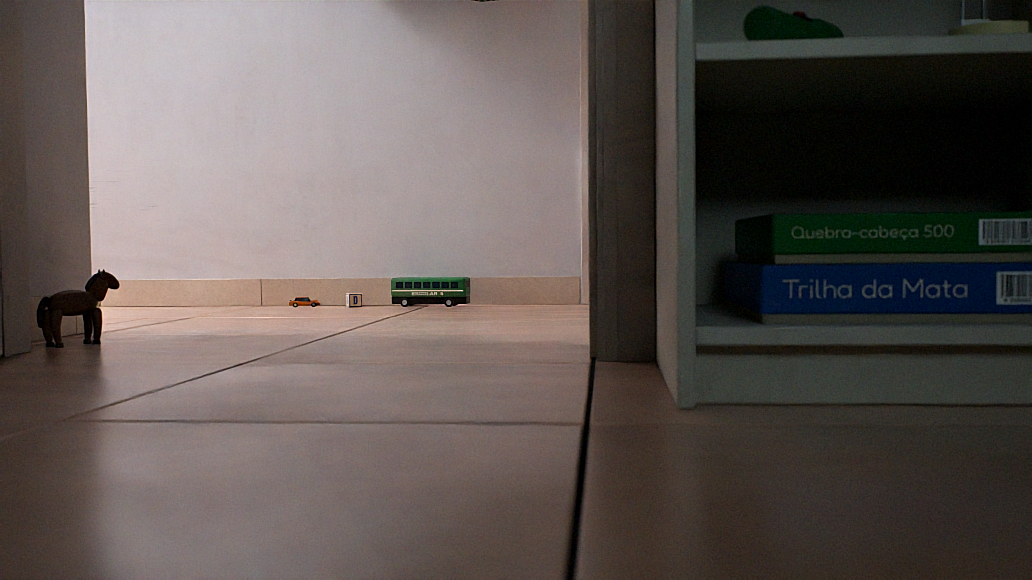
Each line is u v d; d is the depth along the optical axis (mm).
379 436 751
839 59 854
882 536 482
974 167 1171
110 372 1174
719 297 1204
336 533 494
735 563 443
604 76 1223
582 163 2517
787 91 1026
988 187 1171
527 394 964
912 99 1090
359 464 653
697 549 464
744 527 500
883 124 1178
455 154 2557
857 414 830
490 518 519
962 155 1172
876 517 516
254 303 2612
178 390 1015
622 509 536
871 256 917
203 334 1723
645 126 1216
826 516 518
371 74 2569
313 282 2596
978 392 869
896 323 880
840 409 856
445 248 2570
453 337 1606
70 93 1739
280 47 2587
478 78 2544
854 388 878
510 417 833
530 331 1715
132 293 2641
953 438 722
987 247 910
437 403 912
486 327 1814
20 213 1414
